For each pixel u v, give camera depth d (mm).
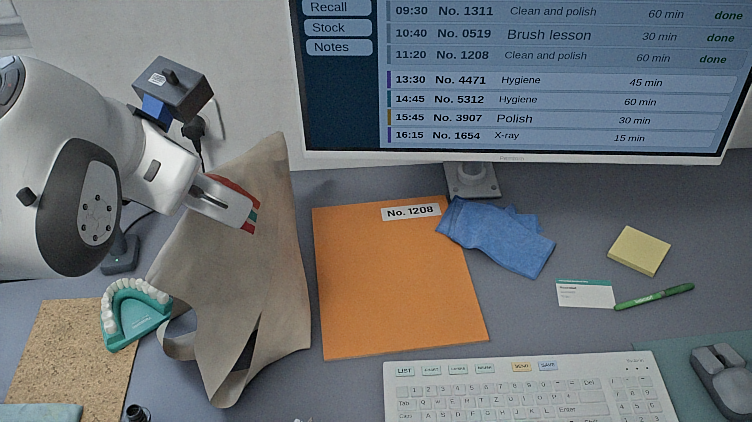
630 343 908
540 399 832
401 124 798
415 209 1111
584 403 829
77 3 959
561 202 1125
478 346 912
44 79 498
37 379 881
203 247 792
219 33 1008
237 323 837
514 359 881
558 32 702
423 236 1064
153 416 842
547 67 733
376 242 1056
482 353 903
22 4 954
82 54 1018
